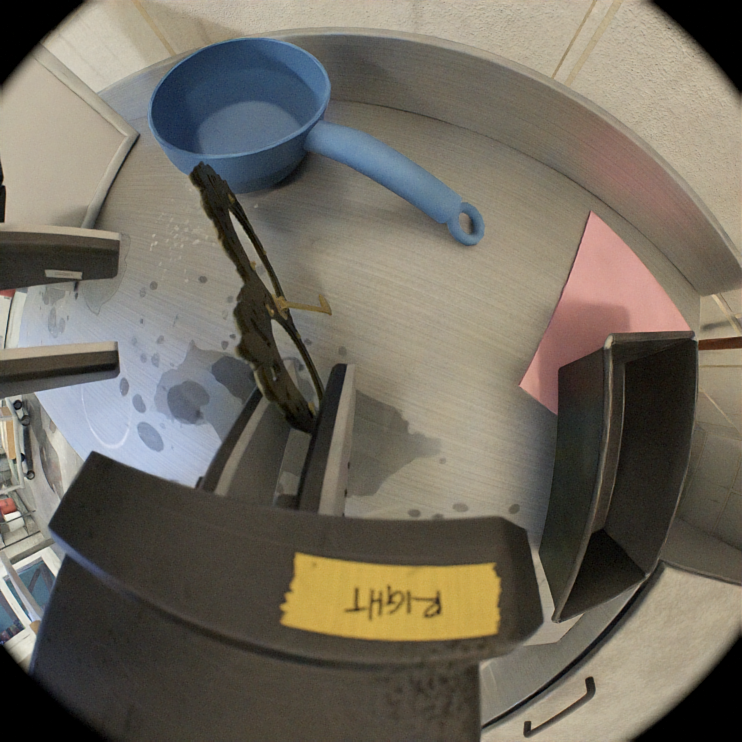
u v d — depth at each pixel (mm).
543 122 124
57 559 1139
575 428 136
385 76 138
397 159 129
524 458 169
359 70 136
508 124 144
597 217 161
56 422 200
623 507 142
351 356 176
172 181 188
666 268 157
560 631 161
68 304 198
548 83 89
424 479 173
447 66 111
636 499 130
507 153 169
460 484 171
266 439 72
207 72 94
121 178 195
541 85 93
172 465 185
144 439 187
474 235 162
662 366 118
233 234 81
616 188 137
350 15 87
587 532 98
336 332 177
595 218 161
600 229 161
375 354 175
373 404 175
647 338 93
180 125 116
